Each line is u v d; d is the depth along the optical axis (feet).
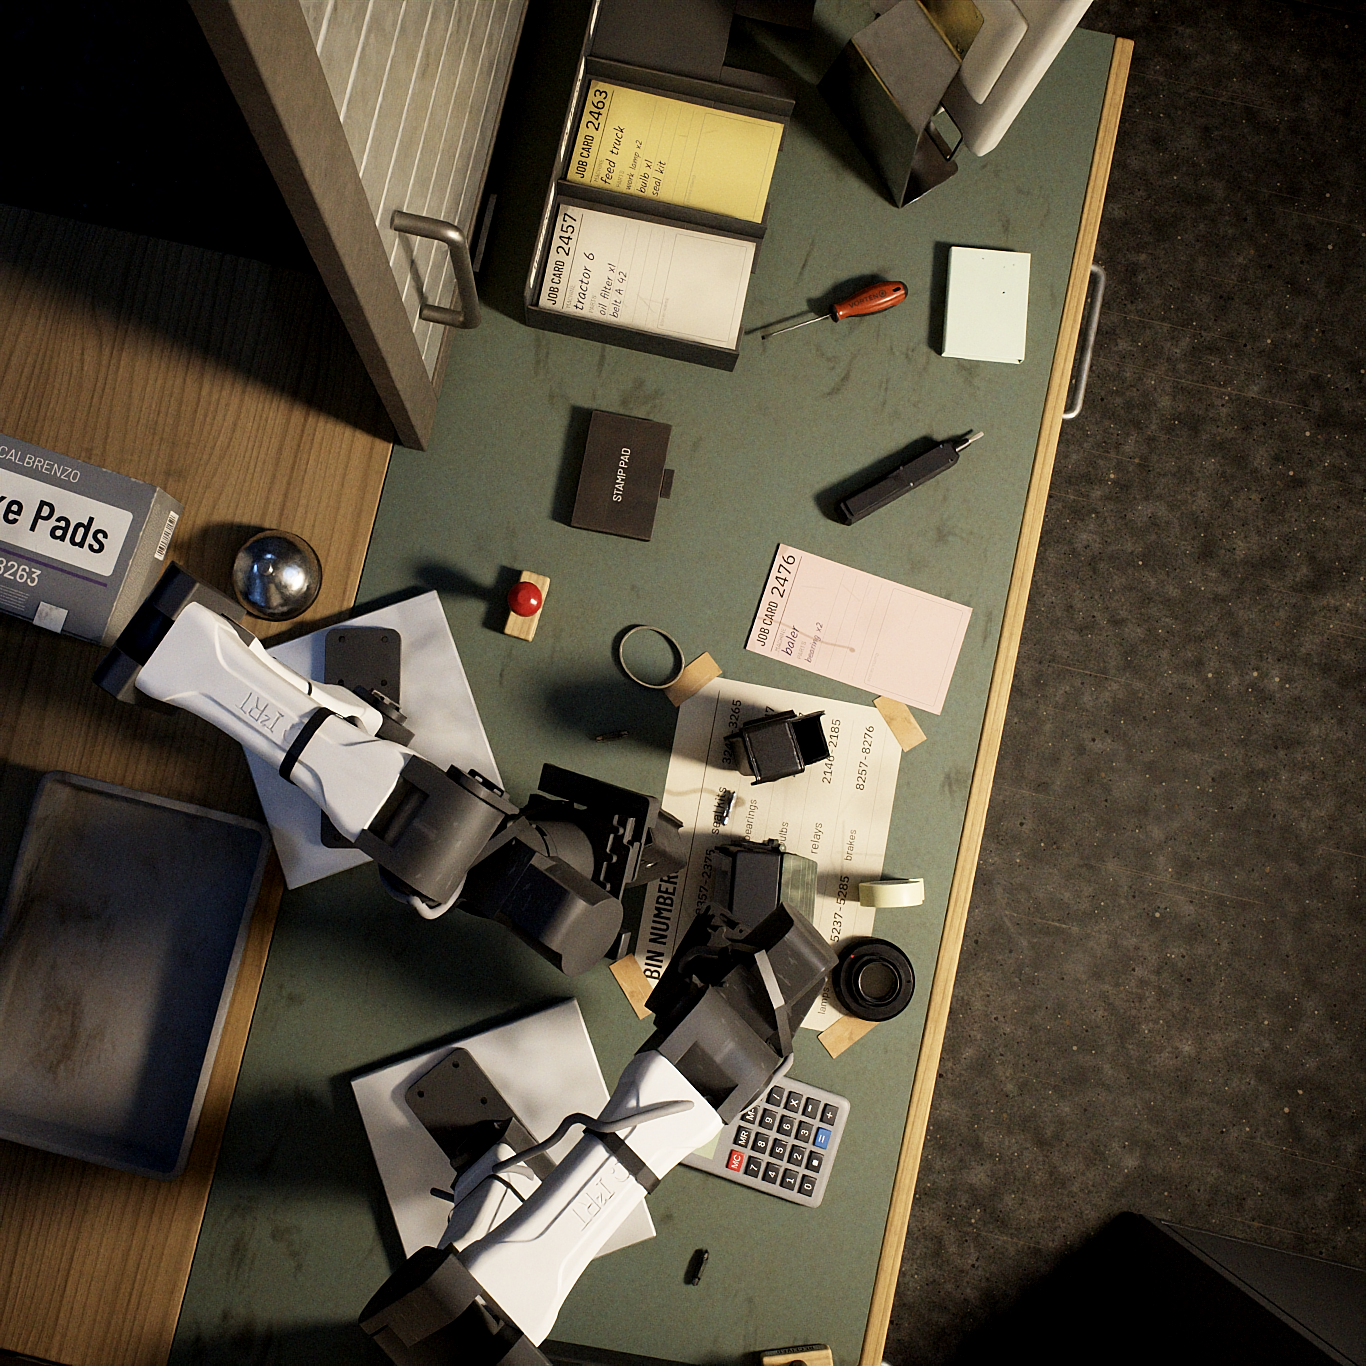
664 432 4.642
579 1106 4.400
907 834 4.539
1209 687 7.688
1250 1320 6.023
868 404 4.702
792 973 3.384
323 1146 4.446
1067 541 7.787
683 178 4.692
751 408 4.704
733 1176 4.371
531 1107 4.401
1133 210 8.000
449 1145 4.359
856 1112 4.442
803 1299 4.379
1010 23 3.830
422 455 4.697
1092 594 7.752
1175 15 8.131
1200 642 7.716
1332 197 7.997
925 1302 7.337
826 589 4.628
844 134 4.810
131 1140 4.439
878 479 4.609
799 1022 3.836
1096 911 7.557
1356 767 7.631
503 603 4.637
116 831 4.552
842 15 4.859
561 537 4.661
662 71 4.739
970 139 4.424
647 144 4.707
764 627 4.613
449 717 4.543
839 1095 4.425
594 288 4.651
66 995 4.494
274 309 4.759
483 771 4.522
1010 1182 7.402
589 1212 3.042
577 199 4.691
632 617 4.628
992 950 7.539
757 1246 4.398
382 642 4.540
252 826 4.416
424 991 4.497
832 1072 4.456
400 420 4.281
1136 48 8.110
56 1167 4.446
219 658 3.110
